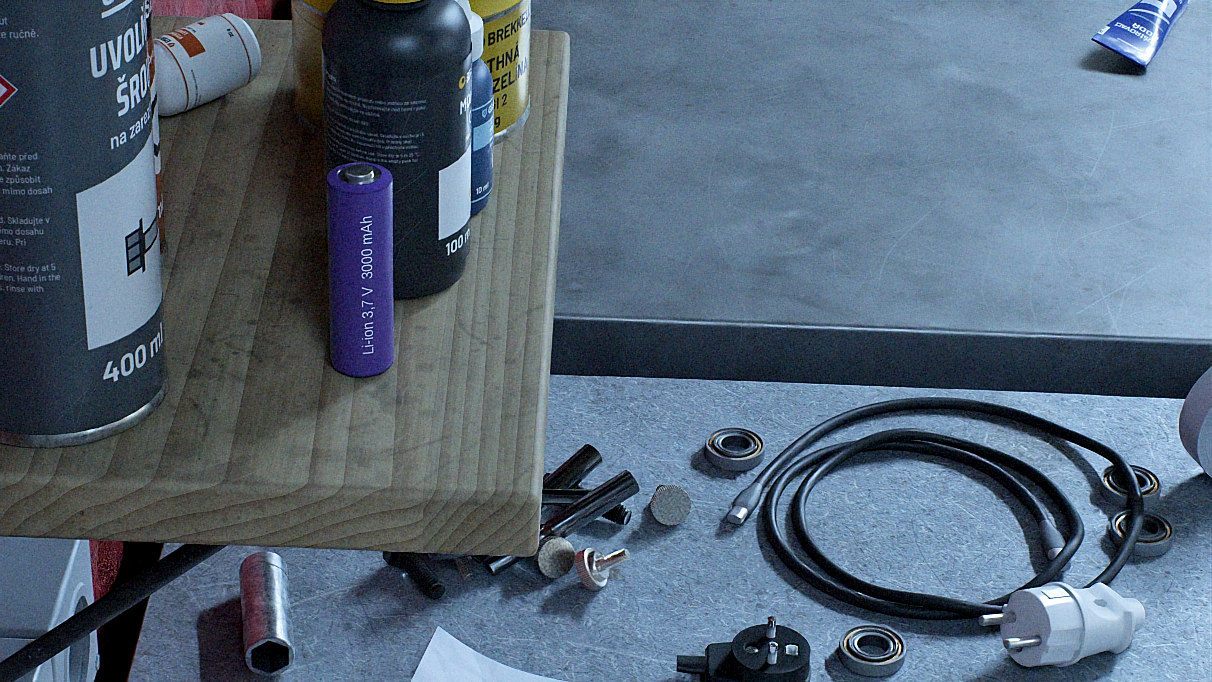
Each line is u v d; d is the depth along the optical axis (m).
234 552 1.305
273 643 1.243
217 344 0.808
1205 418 1.350
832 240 1.583
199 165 0.902
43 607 0.948
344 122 0.802
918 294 1.534
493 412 0.782
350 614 1.269
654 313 1.506
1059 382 1.519
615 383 1.445
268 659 1.234
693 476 1.374
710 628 1.270
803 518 1.337
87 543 0.996
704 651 1.255
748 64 1.777
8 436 0.757
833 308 1.518
